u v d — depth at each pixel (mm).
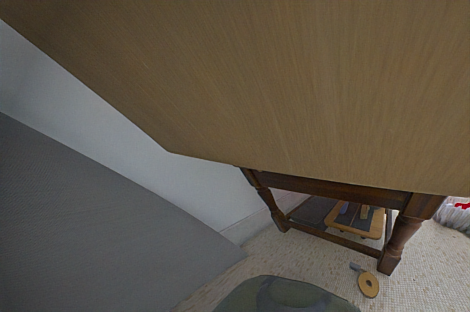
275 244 540
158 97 150
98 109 303
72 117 291
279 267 443
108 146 311
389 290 359
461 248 472
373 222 450
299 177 306
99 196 251
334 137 66
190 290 351
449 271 402
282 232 606
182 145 217
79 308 254
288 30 53
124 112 247
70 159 244
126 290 278
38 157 230
